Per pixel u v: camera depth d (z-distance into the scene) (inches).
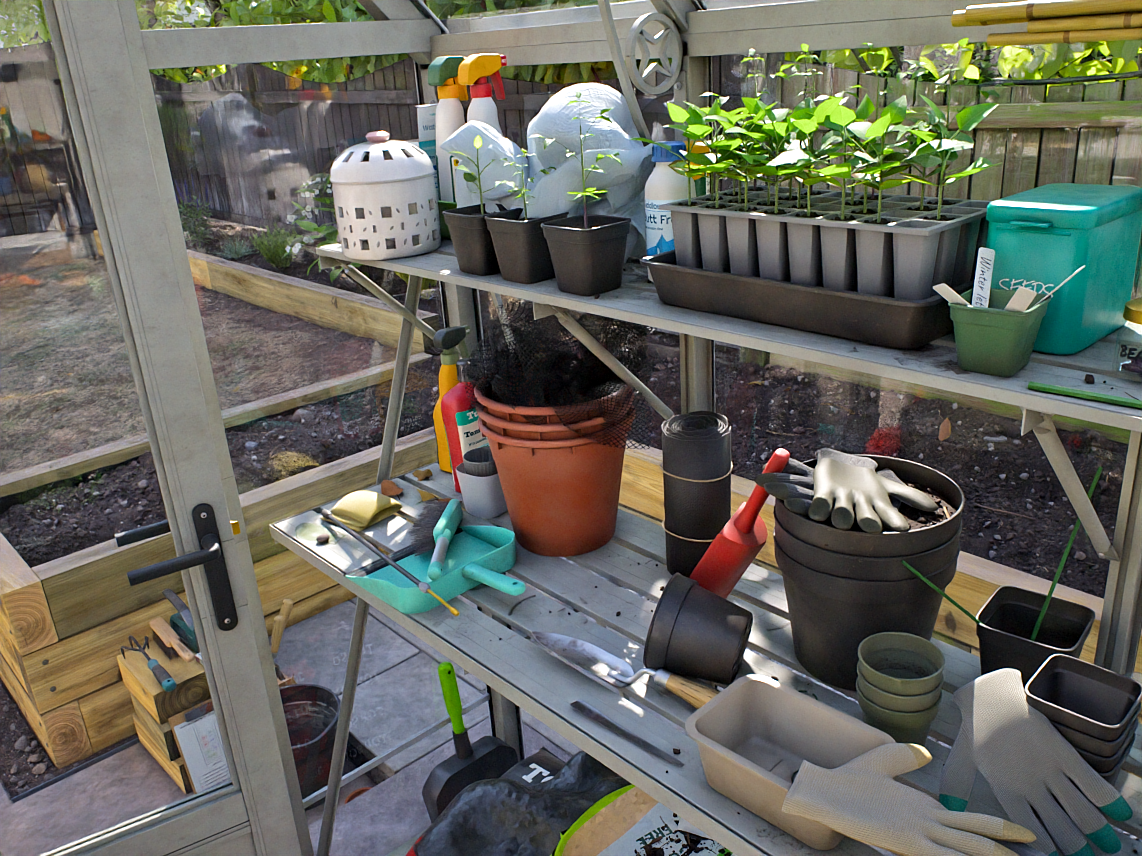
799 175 41.09
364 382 164.92
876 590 44.49
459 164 58.51
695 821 41.77
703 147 51.31
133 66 56.92
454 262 59.38
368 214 60.16
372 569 62.34
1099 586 92.18
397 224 60.54
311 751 98.02
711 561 50.83
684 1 52.29
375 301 188.34
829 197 44.44
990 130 112.99
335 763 79.15
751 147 42.34
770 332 41.26
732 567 51.03
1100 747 36.79
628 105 52.10
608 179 51.42
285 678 115.51
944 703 46.90
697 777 43.27
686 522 57.47
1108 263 35.88
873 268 38.53
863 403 132.98
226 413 151.50
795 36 48.06
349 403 162.24
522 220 53.33
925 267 37.20
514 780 71.99
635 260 56.58
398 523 68.78
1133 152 102.72
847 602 45.47
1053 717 37.74
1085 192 36.98
